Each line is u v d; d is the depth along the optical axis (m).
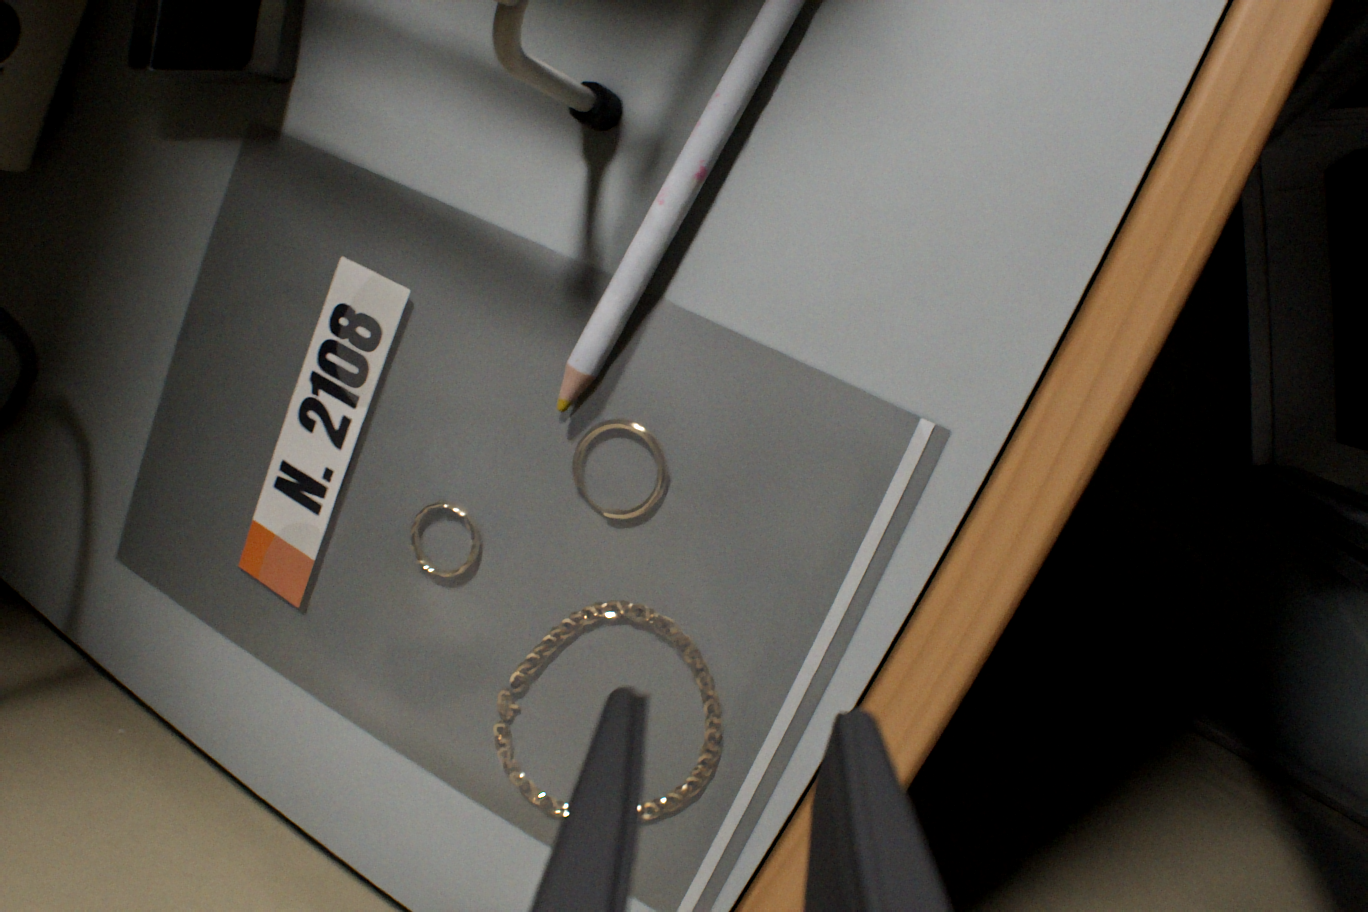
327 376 0.303
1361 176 0.756
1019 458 0.245
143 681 0.340
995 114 0.241
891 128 0.249
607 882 0.069
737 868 0.275
